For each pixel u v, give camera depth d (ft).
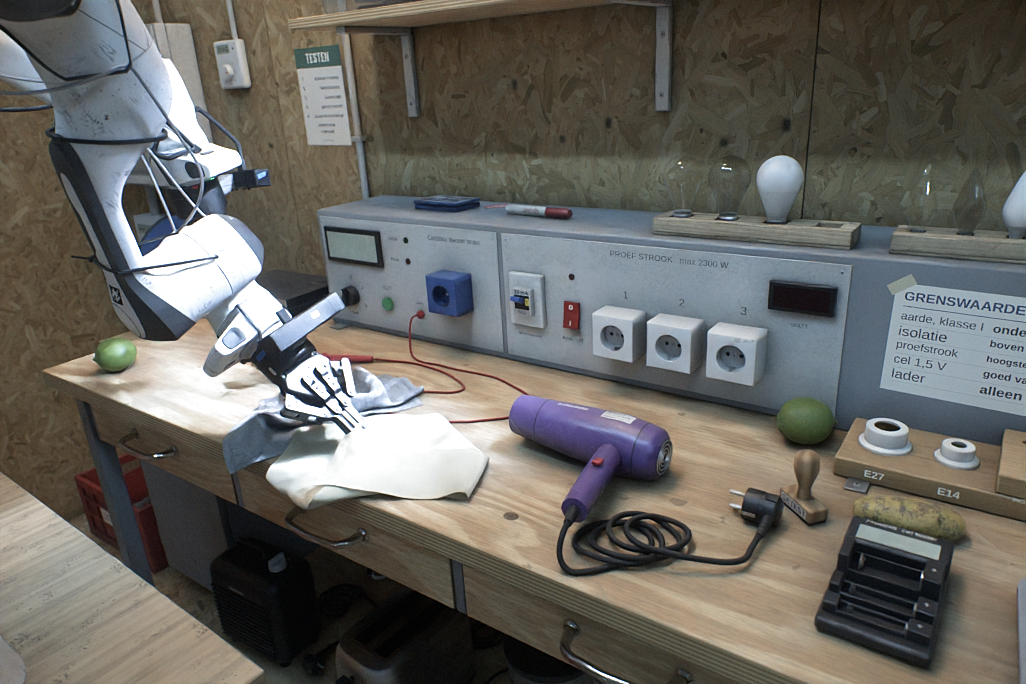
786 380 3.204
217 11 5.673
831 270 2.943
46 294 7.496
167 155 3.293
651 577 2.306
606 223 3.763
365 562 3.173
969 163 3.118
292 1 5.164
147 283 2.615
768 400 3.285
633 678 2.425
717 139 3.716
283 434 3.392
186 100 3.304
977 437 2.829
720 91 3.630
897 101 3.200
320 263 5.927
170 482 6.124
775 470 2.868
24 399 7.485
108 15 2.147
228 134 3.605
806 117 3.437
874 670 1.909
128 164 2.391
